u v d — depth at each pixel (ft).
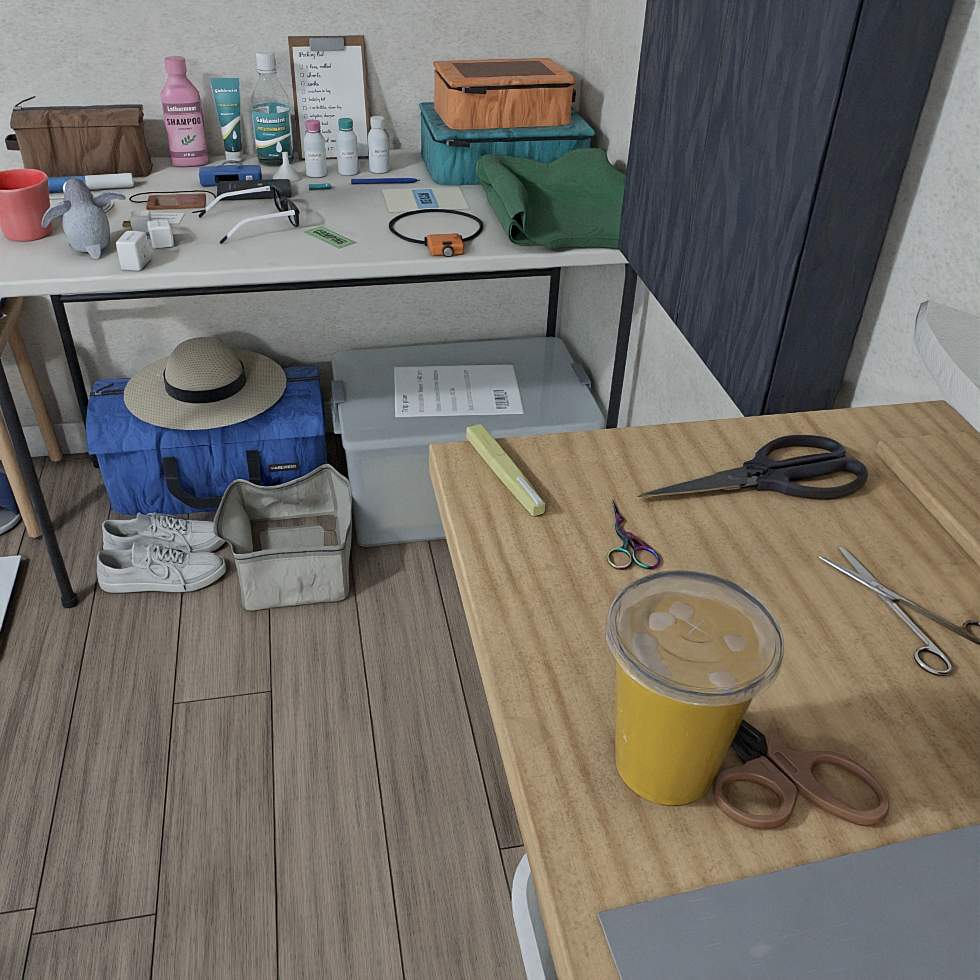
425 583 6.781
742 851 1.877
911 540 2.667
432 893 4.914
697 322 4.321
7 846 5.053
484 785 5.449
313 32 6.410
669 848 1.877
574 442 3.008
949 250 3.207
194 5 6.179
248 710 5.826
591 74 6.708
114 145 6.119
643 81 4.728
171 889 4.888
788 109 3.369
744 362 3.896
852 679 2.246
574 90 6.477
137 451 6.855
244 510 7.054
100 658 6.125
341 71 6.514
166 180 6.249
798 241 3.388
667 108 4.466
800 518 2.732
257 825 5.197
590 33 6.647
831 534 2.678
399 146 6.971
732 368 4.011
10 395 5.519
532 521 2.684
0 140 6.430
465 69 6.299
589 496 2.785
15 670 6.024
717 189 3.989
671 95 4.406
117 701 5.851
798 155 3.332
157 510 7.256
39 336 7.295
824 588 2.497
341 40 6.435
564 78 6.204
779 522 2.714
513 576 2.498
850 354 3.847
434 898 4.892
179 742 5.621
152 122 6.548
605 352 6.981
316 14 6.349
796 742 2.094
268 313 7.548
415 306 7.760
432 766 5.539
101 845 5.074
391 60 6.610
